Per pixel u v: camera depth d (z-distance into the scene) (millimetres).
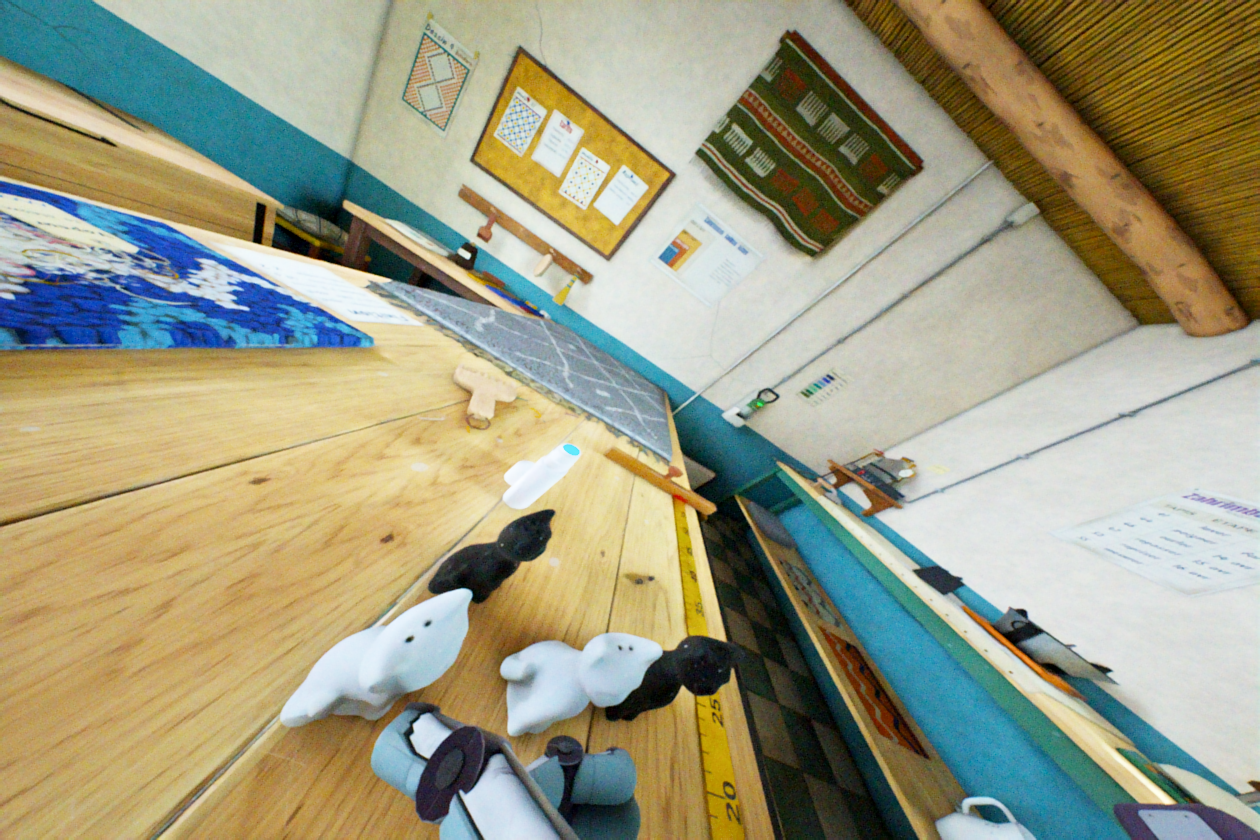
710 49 1247
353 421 265
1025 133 1084
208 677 116
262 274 383
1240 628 800
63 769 89
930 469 1750
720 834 166
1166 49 843
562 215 1613
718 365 1940
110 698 102
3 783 84
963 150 1297
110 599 119
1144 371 1370
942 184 1361
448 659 99
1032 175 1261
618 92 1351
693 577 363
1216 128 900
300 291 399
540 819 58
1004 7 939
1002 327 1615
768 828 183
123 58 981
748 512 2095
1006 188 1339
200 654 120
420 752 72
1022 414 1615
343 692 112
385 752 73
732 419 1986
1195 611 862
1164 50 846
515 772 67
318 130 1448
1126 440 1239
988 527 1352
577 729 170
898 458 1969
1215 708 750
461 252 1513
